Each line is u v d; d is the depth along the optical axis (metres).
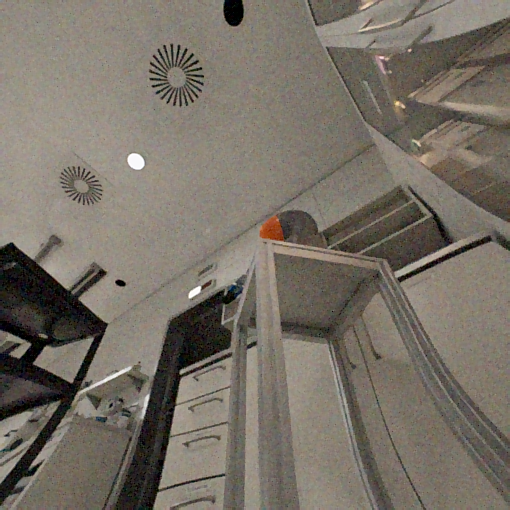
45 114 2.624
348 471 0.765
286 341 1.217
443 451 0.685
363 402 0.848
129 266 3.921
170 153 2.862
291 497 0.318
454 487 0.662
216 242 3.613
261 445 0.372
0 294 1.250
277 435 0.371
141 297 4.356
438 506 0.664
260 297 0.558
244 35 2.204
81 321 1.377
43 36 2.302
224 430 1.131
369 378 0.884
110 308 4.553
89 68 2.376
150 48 2.264
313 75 2.381
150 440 2.380
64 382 1.226
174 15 2.145
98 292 4.298
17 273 1.159
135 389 2.851
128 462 2.199
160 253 3.753
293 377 1.080
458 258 0.929
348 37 1.096
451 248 0.956
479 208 0.888
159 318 3.557
